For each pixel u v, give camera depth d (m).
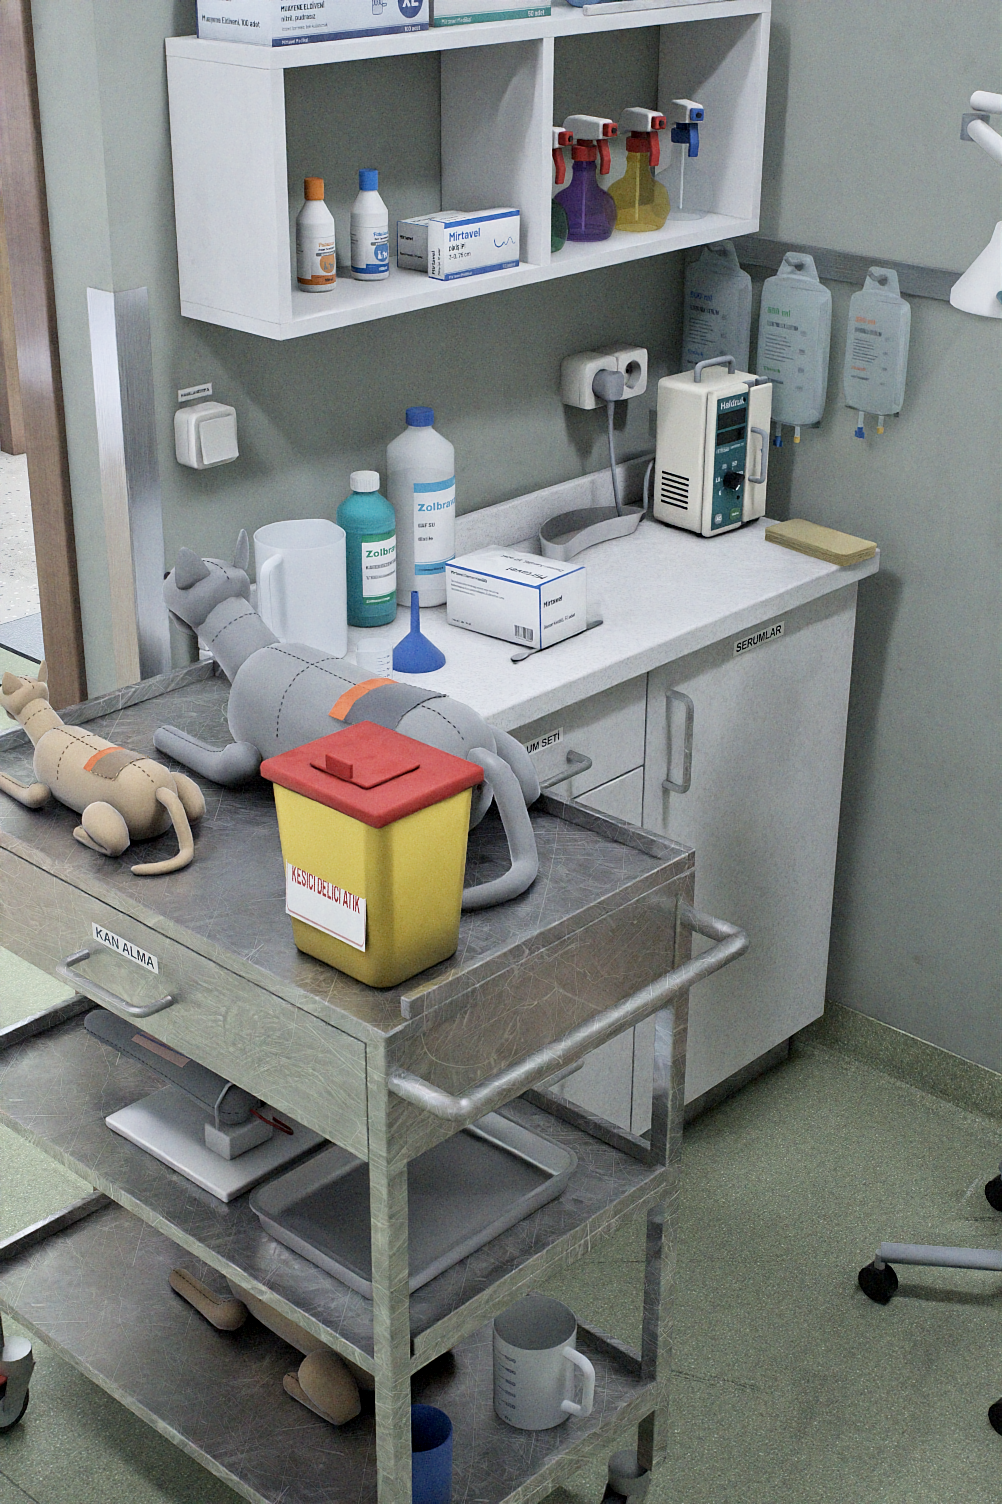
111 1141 2.262
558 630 2.579
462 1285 2.051
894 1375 2.673
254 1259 2.085
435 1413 2.167
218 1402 2.304
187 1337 2.400
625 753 2.669
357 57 2.275
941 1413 2.612
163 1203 2.165
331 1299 2.031
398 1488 2.000
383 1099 1.816
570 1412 2.257
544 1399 2.250
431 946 1.872
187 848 2.066
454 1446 2.246
